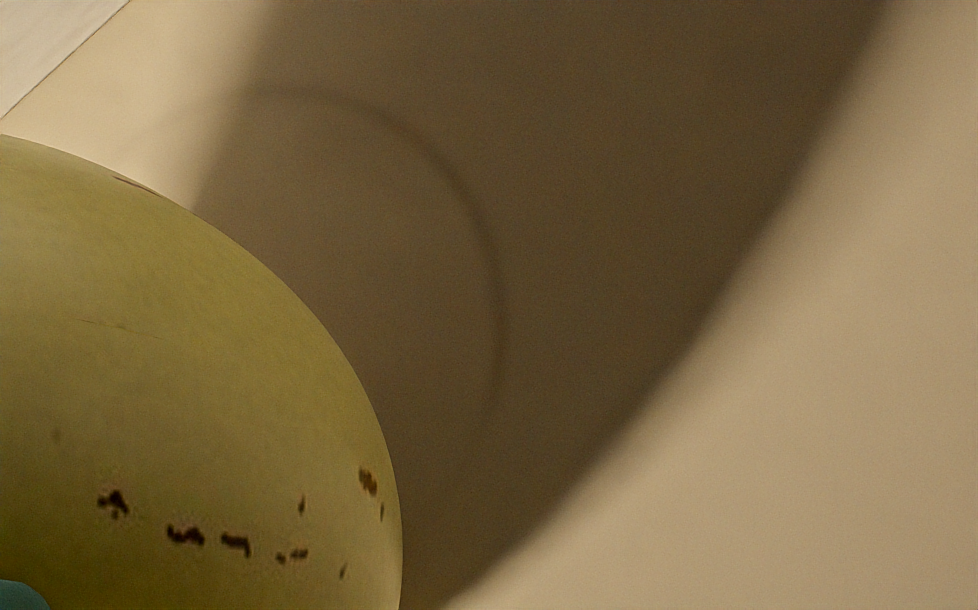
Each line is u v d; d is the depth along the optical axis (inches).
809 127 10.39
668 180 10.52
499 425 10.50
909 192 10.20
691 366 10.31
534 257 10.62
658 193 10.52
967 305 10.02
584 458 10.36
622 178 10.58
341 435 8.83
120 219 8.36
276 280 9.19
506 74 10.84
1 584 6.45
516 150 10.75
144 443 7.85
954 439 9.92
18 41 10.91
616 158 10.61
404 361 10.69
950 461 9.90
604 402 10.39
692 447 10.23
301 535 8.43
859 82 10.36
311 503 8.51
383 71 11.02
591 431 10.38
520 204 10.69
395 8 11.07
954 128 10.20
